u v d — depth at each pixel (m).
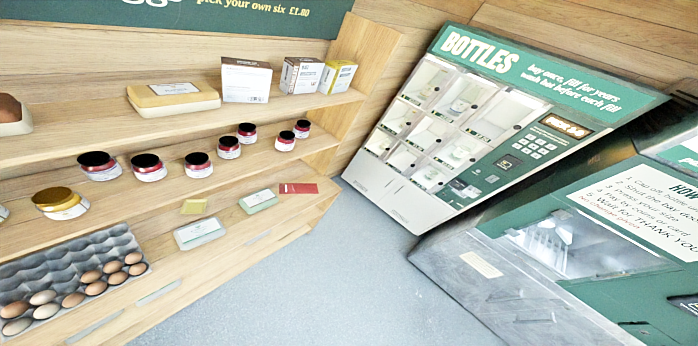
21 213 0.542
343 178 2.357
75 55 0.500
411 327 1.516
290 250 1.714
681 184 0.742
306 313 1.430
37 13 0.400
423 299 1.679
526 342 1.401
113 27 0.502
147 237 0.861
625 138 0.952
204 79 0.681
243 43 0.709
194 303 1.330
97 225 0.564
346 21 0.822
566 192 0.950
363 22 0.782
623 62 1.206
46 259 0.733
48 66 0.488
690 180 0.726
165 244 0.858
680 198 0.756
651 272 0.883
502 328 1.477
